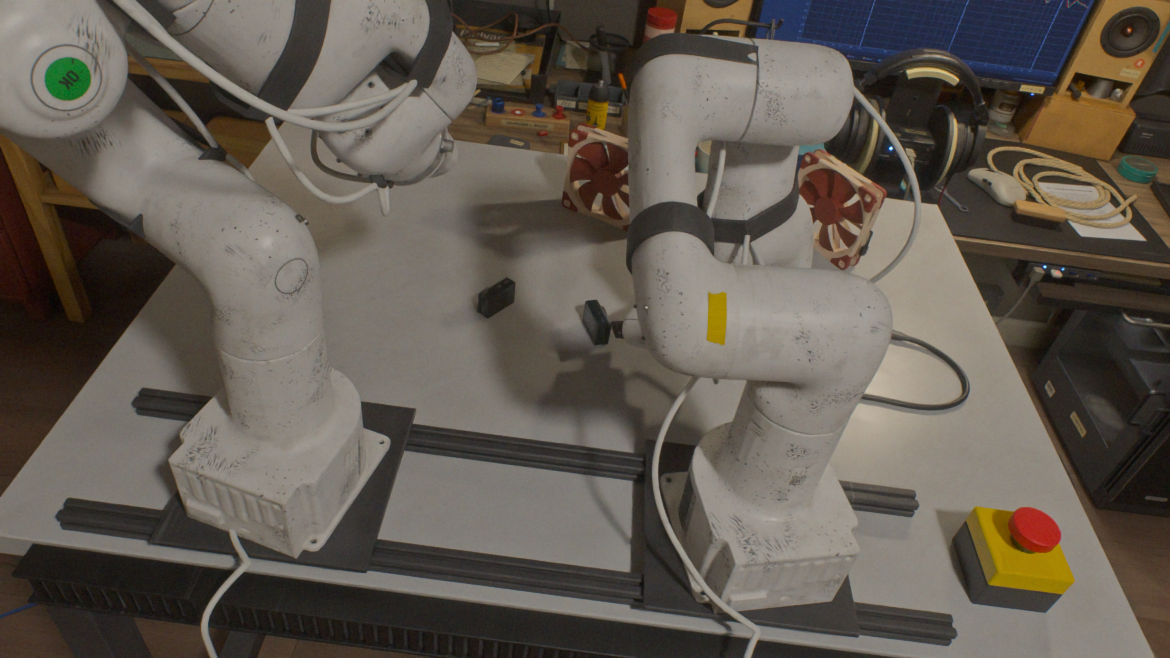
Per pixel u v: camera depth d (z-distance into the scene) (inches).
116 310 82.07
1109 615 28.51
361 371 33.69
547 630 26.07
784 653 26.31
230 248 20.73
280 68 18.37
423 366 34.29
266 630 26.59
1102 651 27.40
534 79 61.38
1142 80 68.99
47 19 14.15
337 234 40.63
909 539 30.12
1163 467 70.44
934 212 48.41
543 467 30.69
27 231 74.89
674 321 20.62
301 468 24.91
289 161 20.04
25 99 14.35
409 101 22.25
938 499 31.71
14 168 68.93
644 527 28.23
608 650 25.78
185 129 23.85
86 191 21.95
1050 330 91.17
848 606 26.56
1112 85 63.45
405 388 33.23
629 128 24.20
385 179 24.62
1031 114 66.02
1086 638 27.72
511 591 26.85
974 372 37.70
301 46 18.35
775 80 23.86
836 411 22.33
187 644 57.41
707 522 25.08
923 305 41.24
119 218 22.25
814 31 61.35
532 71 66.02
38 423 70.48
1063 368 82.34
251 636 49.54
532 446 30.69
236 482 24.27
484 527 28.61
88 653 32.40
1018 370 89.70
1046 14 59.40
